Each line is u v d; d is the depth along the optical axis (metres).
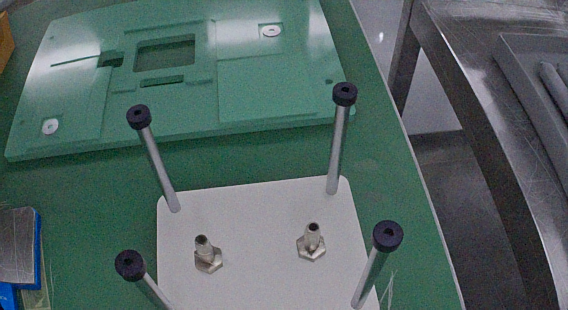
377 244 0.176
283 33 0.420
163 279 0.262
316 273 0.267
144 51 0.419
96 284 0.274
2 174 0.326
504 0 0.486
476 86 0.394
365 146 0.349
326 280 0.264
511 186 0.310
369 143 0.351
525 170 0.336
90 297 0.268
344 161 0.340
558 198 0.319
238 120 0.349
